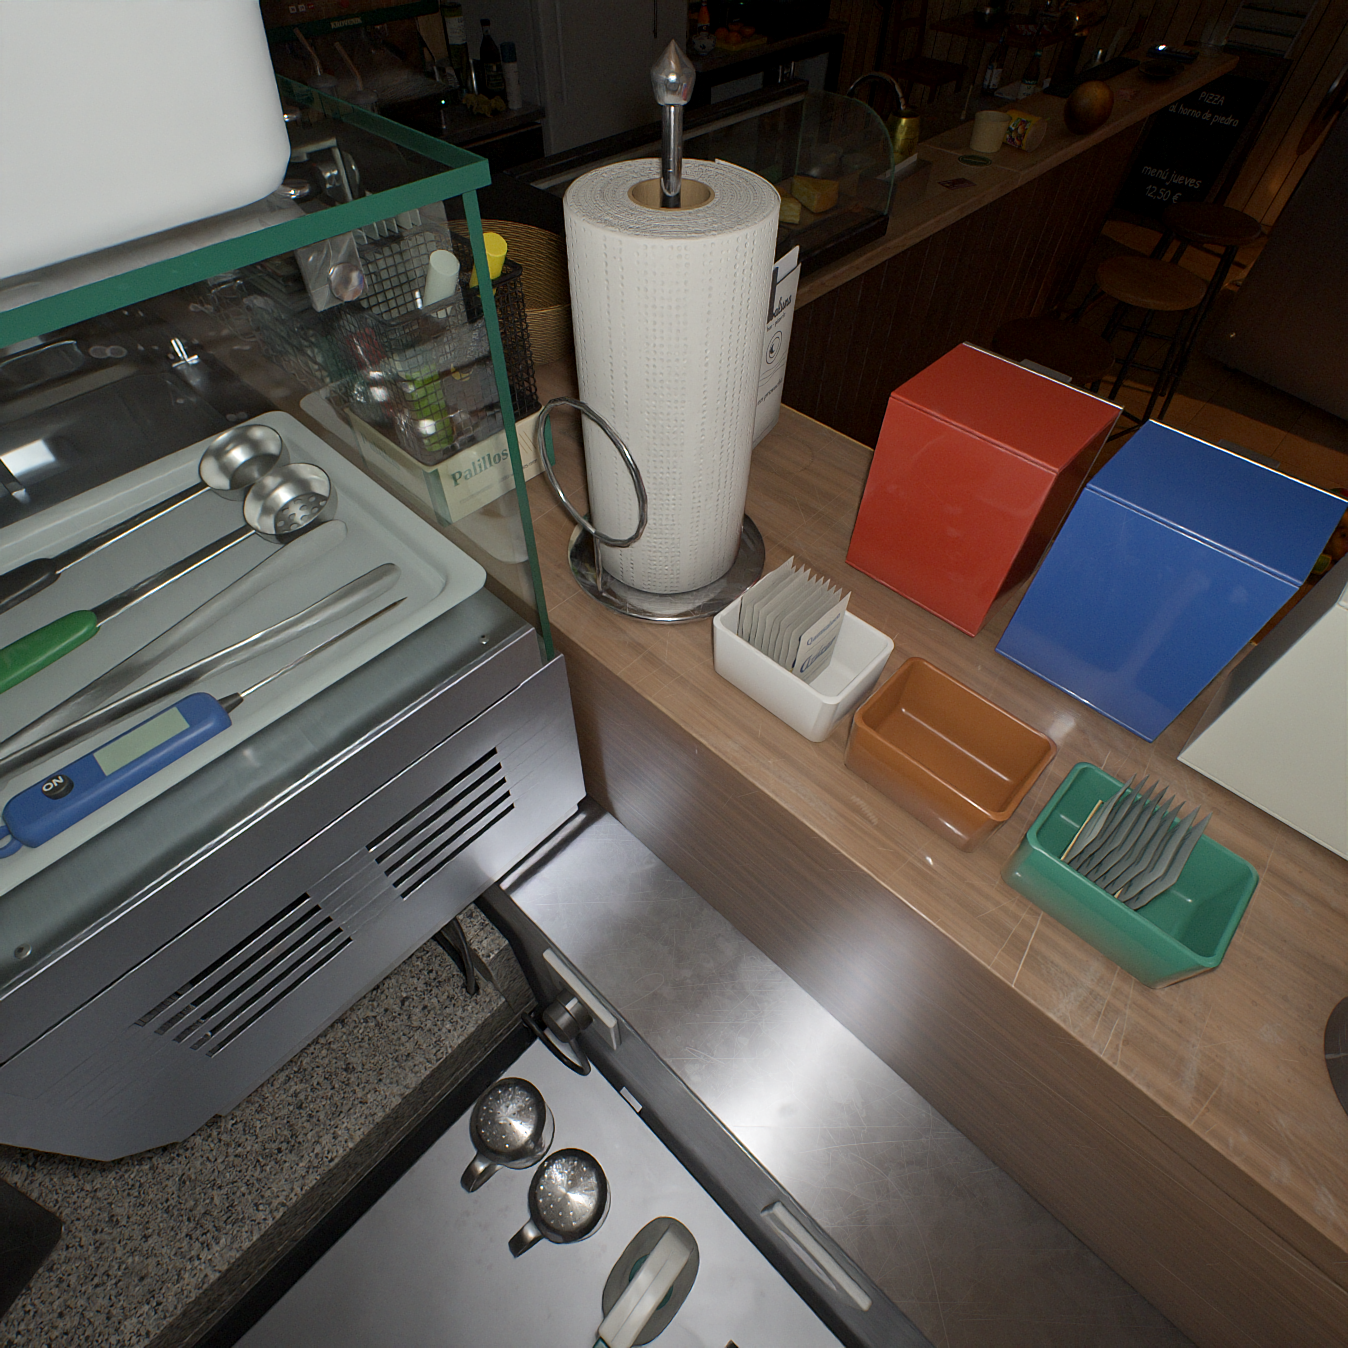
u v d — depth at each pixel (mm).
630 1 2881
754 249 349
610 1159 789
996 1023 396
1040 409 423
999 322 3090
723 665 463
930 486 450
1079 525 398
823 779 432
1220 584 364
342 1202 796
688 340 367
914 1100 532
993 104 3037
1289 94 4121
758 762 439
